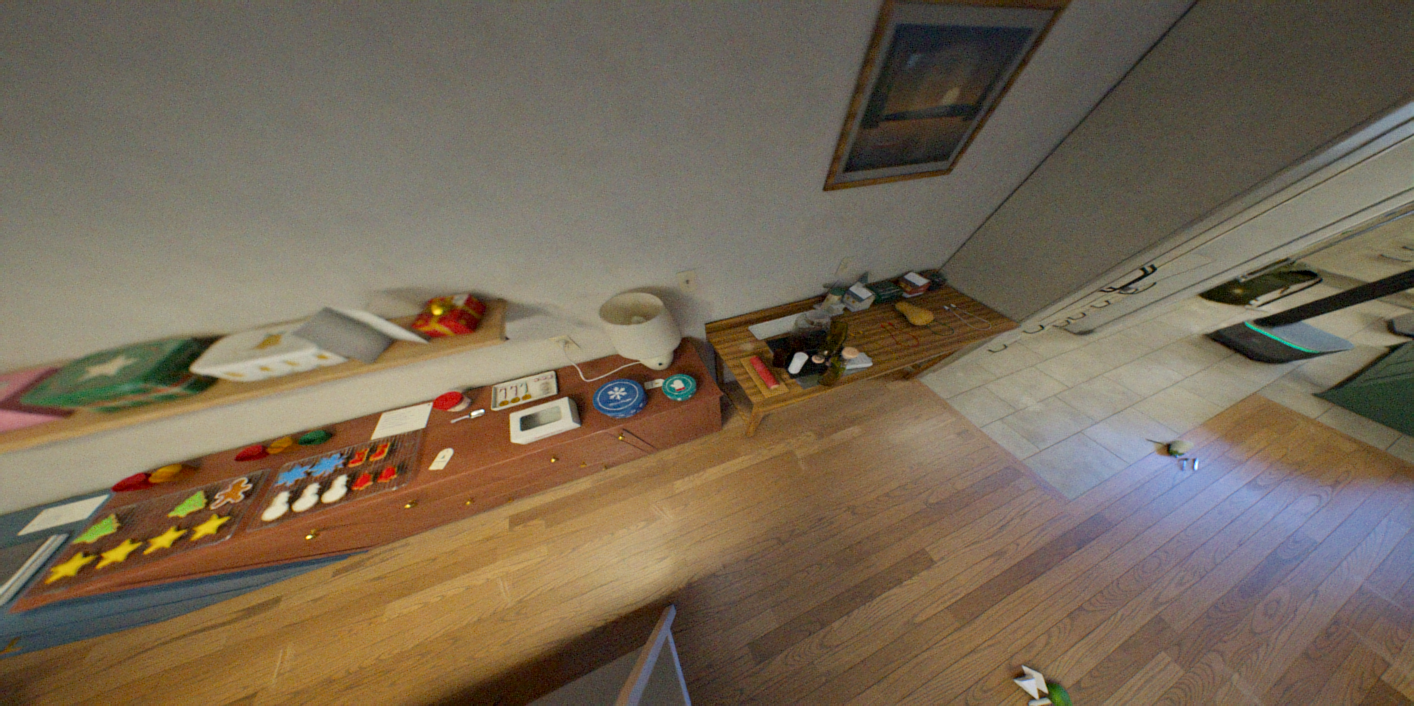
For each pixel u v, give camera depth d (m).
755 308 1.326
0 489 0.786
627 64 0.488
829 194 0.888
